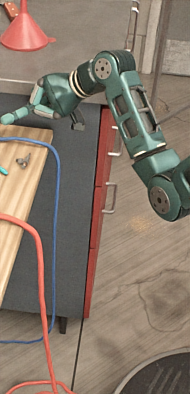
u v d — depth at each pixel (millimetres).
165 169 948
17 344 1669
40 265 986
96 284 1879
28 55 1223
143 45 3050
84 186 1308
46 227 1412
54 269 1377
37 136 1150
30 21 1235
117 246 2031
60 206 1358
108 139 1367
